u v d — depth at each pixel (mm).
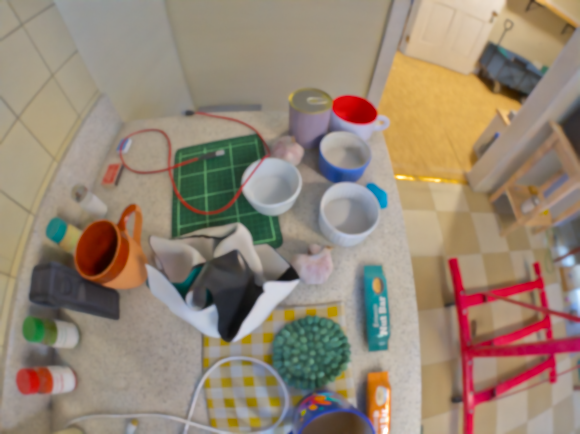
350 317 332
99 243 296
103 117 421
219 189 415
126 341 295
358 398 278
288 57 814
